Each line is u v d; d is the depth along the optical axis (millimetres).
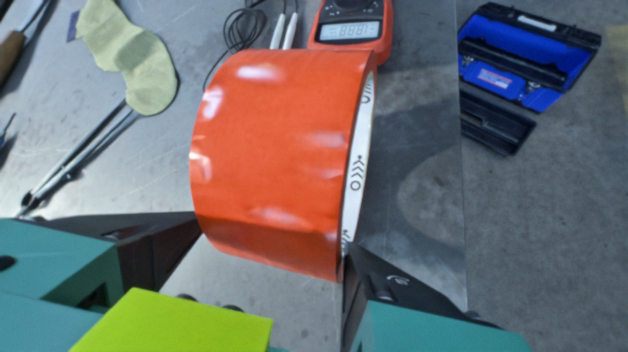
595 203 907
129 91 315
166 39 341
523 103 1046
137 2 383
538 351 819
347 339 87
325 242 99
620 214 881
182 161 272
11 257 61
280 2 314
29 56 404
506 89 1045
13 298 52
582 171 946
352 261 104
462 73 1124
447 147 214
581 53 950
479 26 1115
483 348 61
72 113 337
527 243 915
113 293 75
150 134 294
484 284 906
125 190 277
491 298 889
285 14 305
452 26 249
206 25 331
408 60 248
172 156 277
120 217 98
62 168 301
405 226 202
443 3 260
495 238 941
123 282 79
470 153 1055
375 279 91
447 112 223
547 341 821
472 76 1102
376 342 58
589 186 926
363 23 228
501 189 987
